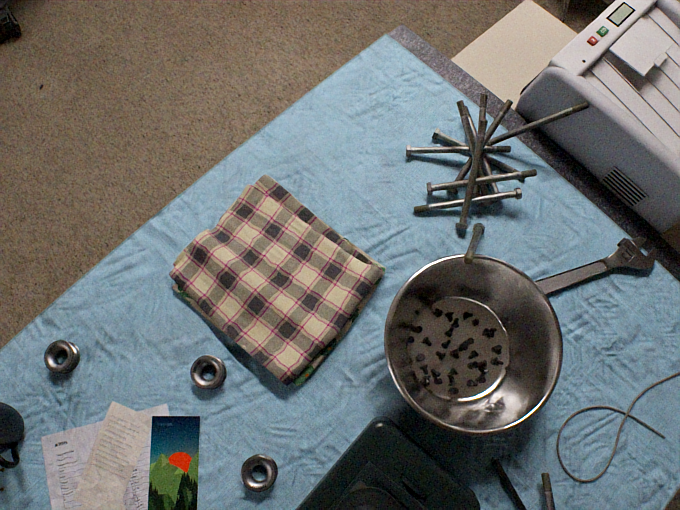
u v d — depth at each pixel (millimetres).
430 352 709
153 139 1821
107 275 742
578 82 709
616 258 741
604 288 742
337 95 849
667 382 695
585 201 789
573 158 822
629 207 790
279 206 760
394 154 812
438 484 583
